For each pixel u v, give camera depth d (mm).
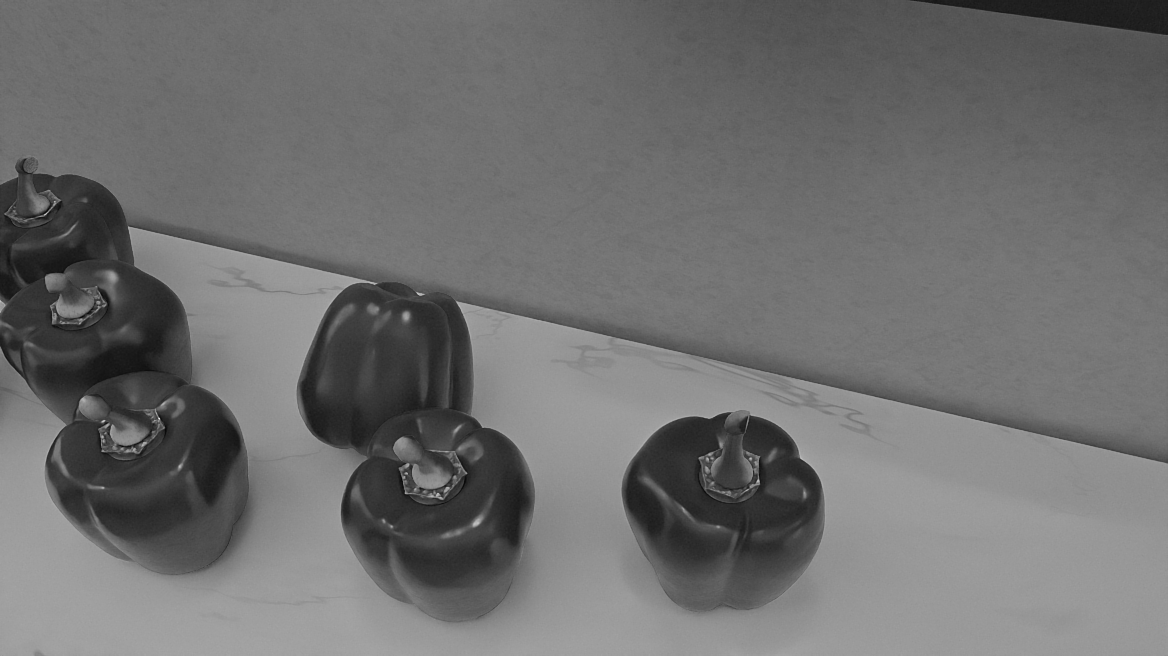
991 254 473
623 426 544
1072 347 496
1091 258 457
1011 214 454
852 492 511
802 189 482
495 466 423
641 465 428
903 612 463
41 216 552
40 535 500
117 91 590
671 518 408
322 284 628
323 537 497
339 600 472
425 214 579
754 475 424
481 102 508
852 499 508
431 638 458
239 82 553
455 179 552
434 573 403
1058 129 418
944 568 479
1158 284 455
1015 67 406
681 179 501
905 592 471
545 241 563
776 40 431
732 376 568
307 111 552
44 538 499
